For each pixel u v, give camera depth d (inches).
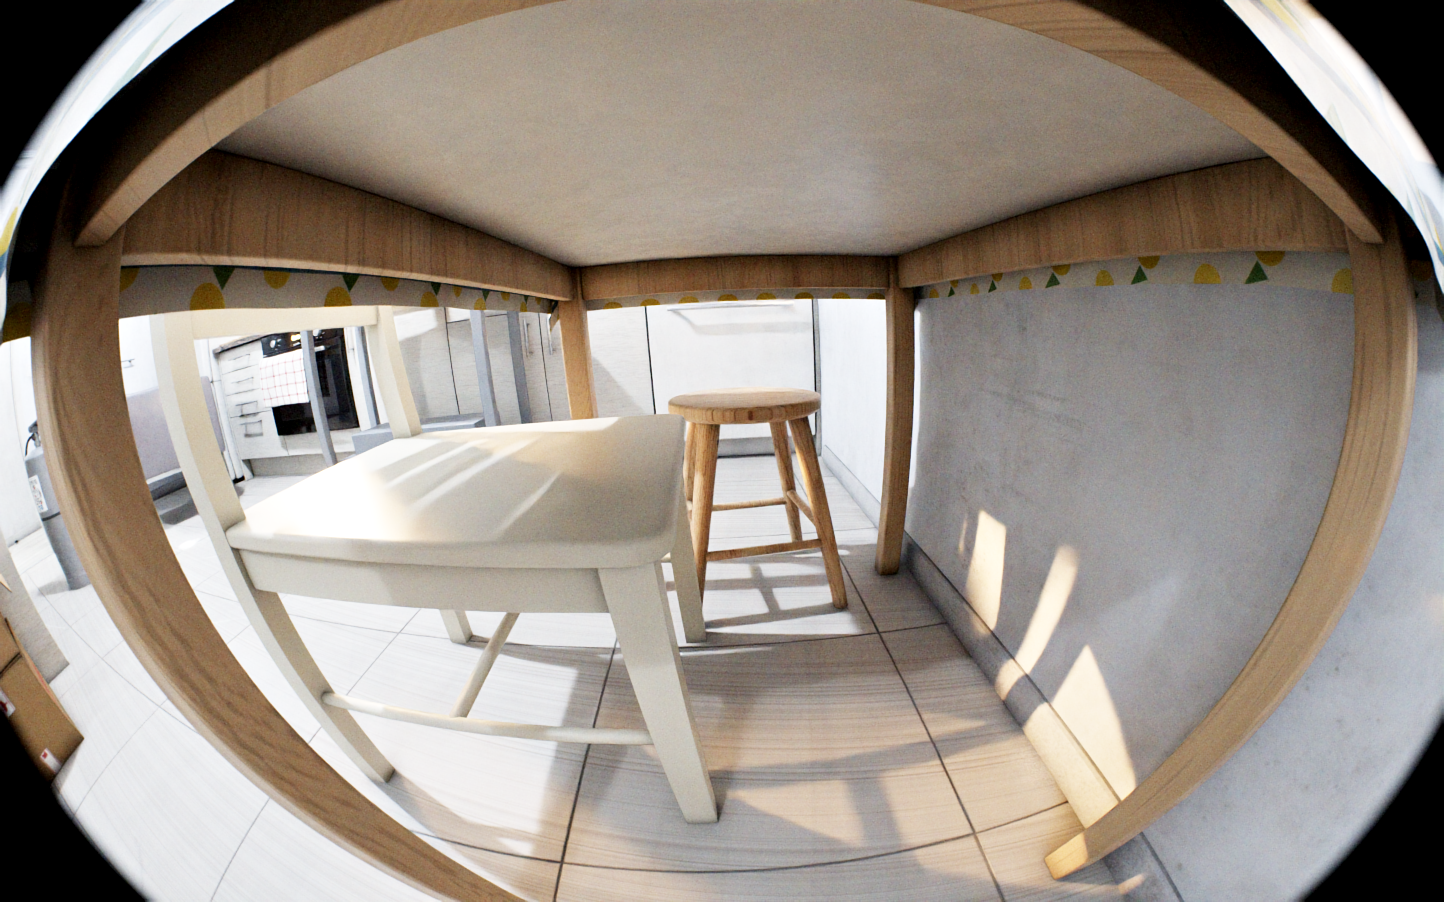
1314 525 5.71
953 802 14.93
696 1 3.83
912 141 9.28
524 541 10.44
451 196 11.17
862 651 27.98
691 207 16.49
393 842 5.84
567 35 4.38
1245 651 7.35
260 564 10.90
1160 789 6.56
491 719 21.82
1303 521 6.15
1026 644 20.62
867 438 49.76
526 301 26.43
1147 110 4.57
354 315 19.73
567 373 31.39
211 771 10.00
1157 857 5.95
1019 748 17.32
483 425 58.57
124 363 46.98
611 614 11.22
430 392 68.75
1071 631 17.07
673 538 11.37
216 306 6.11
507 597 11.54
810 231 21.79
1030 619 20.61
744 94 7.15
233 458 69.80
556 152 9.44
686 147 10.11
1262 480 7.87
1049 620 18.94
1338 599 3.40
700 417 29.09
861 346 48.76
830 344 62.22
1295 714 4.25
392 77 4.19
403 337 65.51
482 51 4.29
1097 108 5.30
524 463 17.25
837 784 17.41
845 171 12.19
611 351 67.87
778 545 32.01
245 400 66.95
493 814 14.85
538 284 23.11
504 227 16.15
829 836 14.22
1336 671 3.43
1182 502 11.38
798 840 14.18
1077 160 8.37
